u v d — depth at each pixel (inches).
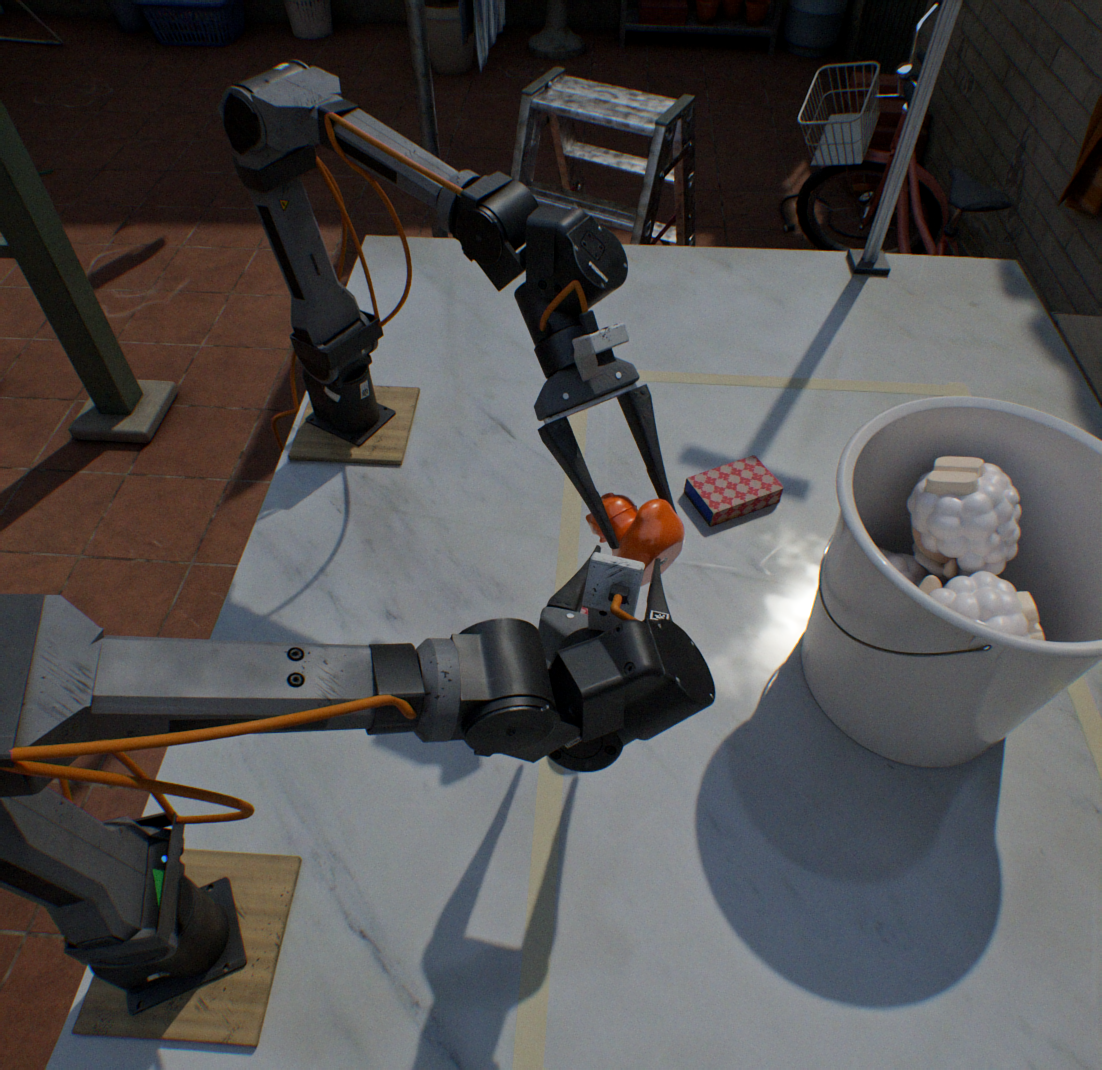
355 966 26.30
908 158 47.38
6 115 70.74
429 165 28.16
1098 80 81.31
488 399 44.51
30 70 165.72
